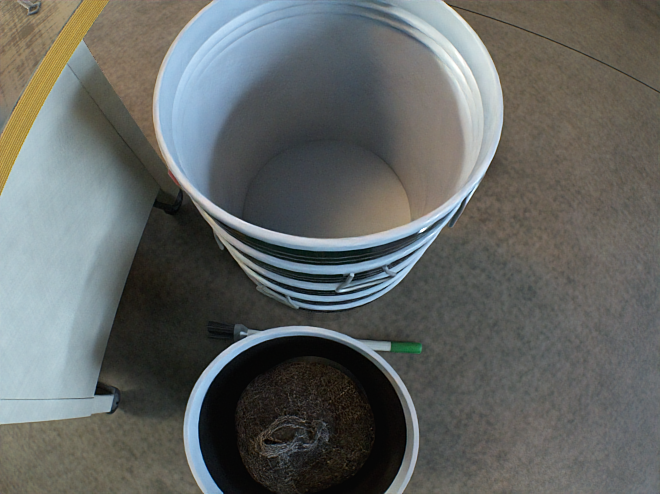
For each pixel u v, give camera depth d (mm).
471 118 480
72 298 694
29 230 538
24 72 336
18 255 523
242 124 658
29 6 357
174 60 425
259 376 758
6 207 475
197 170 519
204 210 417
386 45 557
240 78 575
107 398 897
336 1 503
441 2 437
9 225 490
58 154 564
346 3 511
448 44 479
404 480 590
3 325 507
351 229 779
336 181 802
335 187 799
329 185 800
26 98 340
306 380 714
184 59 445
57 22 353
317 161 812
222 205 633
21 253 529
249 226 365
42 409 626
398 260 495
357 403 739
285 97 678
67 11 357
